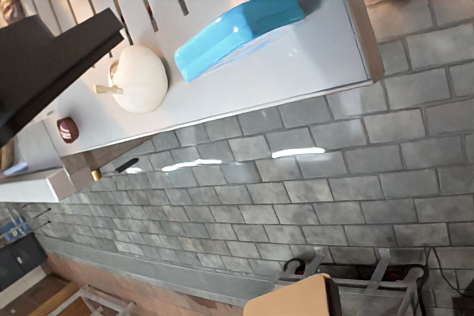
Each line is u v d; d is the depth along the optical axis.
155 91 0.305
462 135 1.064
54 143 0.522
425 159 1.155
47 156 0.559
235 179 1.640
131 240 2.484
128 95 0.300
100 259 3.025
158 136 1.799
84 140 0.461
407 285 1.211
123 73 0.296
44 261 4.026
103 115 0.410
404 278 1.271
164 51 0.316
